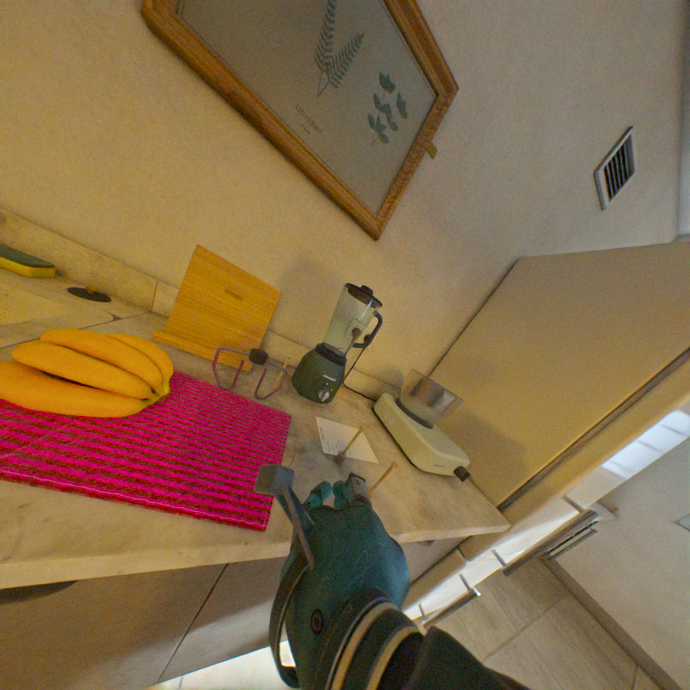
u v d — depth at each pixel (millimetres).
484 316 884
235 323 539
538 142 652
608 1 534
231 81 410
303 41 417
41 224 441
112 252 494
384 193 587
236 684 592
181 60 393
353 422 614
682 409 451
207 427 312
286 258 606
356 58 448
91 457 205
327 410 592
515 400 680
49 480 176
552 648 1243
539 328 693
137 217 477
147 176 451
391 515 358
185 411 316
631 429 469
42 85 365
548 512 596
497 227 754
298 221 570
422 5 447
